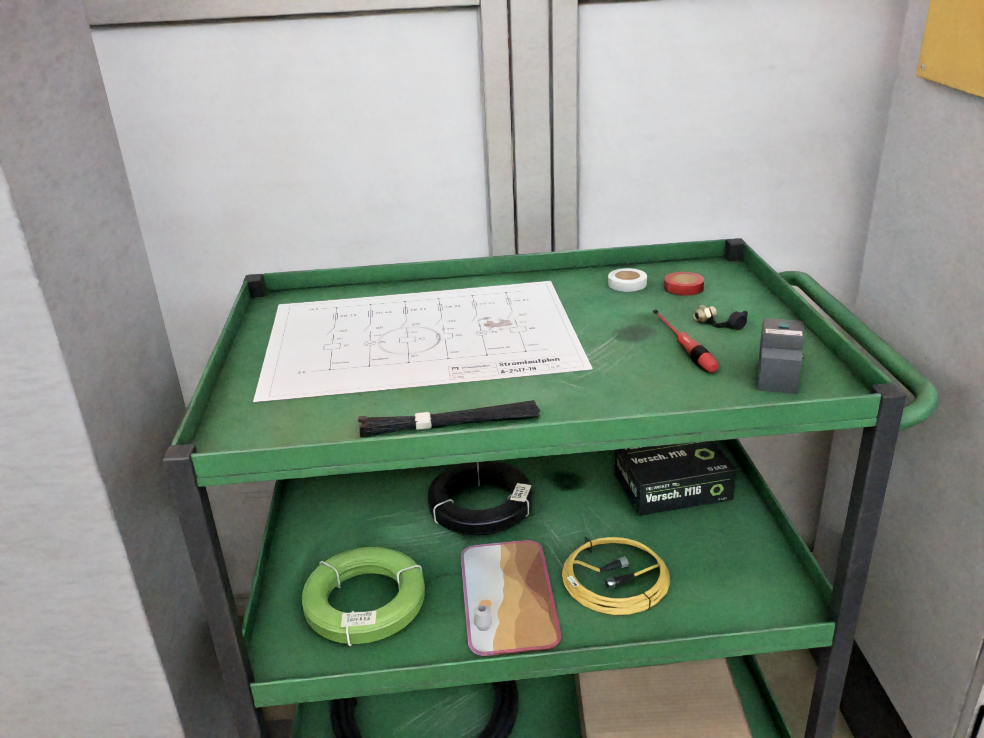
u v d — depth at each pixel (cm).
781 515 129.0
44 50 87.9
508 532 131.9
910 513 127.9
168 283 146.7
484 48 130.6
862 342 114.2
